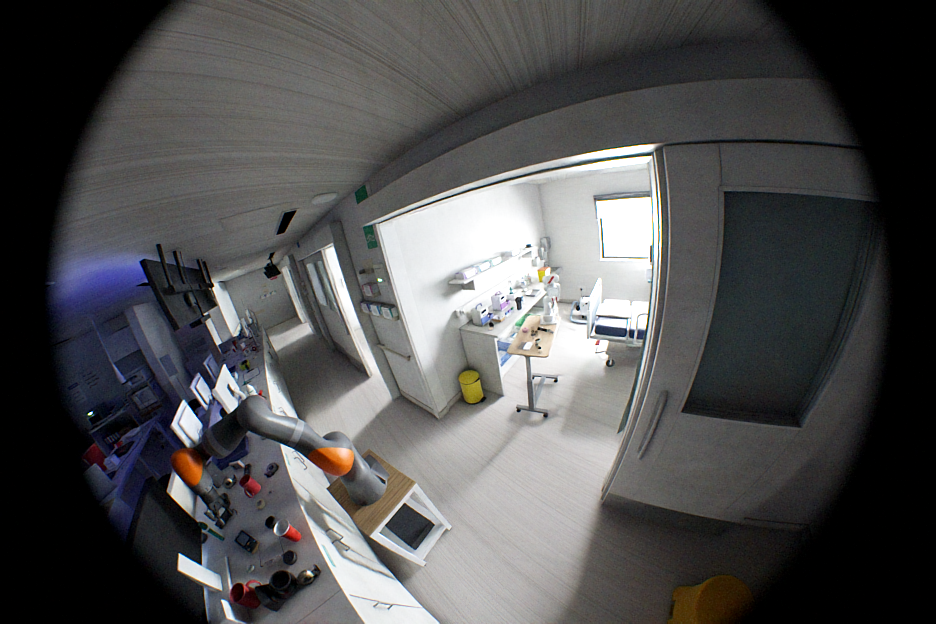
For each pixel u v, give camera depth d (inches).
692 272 21.04
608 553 33.15
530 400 85.89
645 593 20.19
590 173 128.57
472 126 37.07
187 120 10.37
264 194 41.95
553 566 34.49
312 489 41.56
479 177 34.79
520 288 139.90
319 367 160.02
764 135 9.51
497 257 113.95
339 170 47.92
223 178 25.48
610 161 26.53
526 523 47.94
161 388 86.86
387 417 101.69
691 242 20.04
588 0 9.85
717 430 22.46
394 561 40.18
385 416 102.50
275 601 9.63
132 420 60.25
